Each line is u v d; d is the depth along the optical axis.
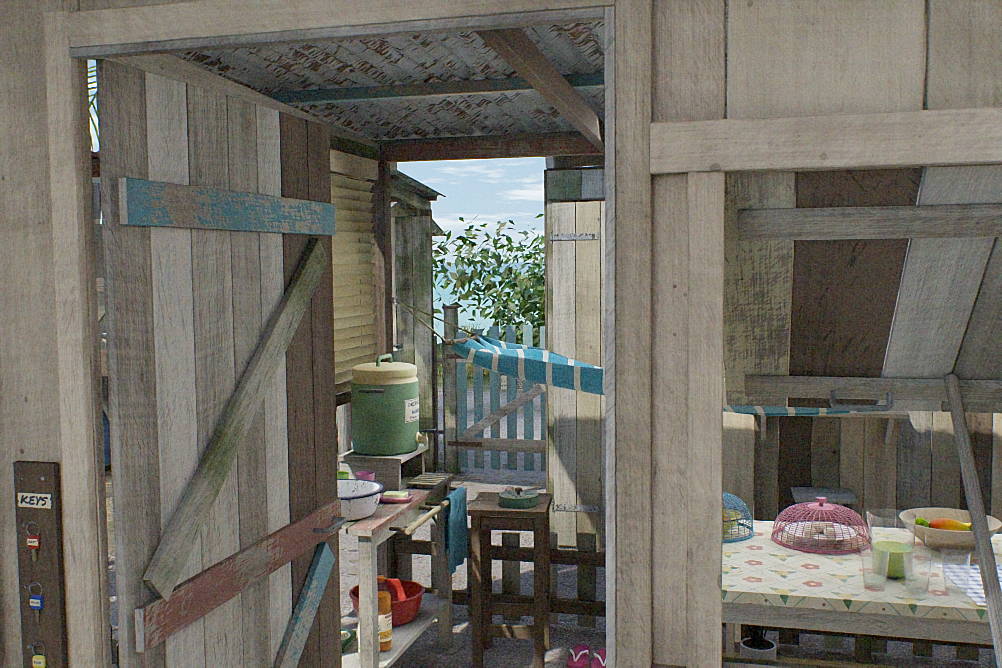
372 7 1.534
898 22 1.361
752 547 3.240
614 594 1.497
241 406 2.143
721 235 1.421
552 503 5.910
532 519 4.096
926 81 1.368
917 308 1.713
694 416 1.450
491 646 4.427
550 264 5.853
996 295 1.649
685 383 1.474
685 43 1.438
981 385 1.873
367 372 4.095
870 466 5.447
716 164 1.407
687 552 1.468
